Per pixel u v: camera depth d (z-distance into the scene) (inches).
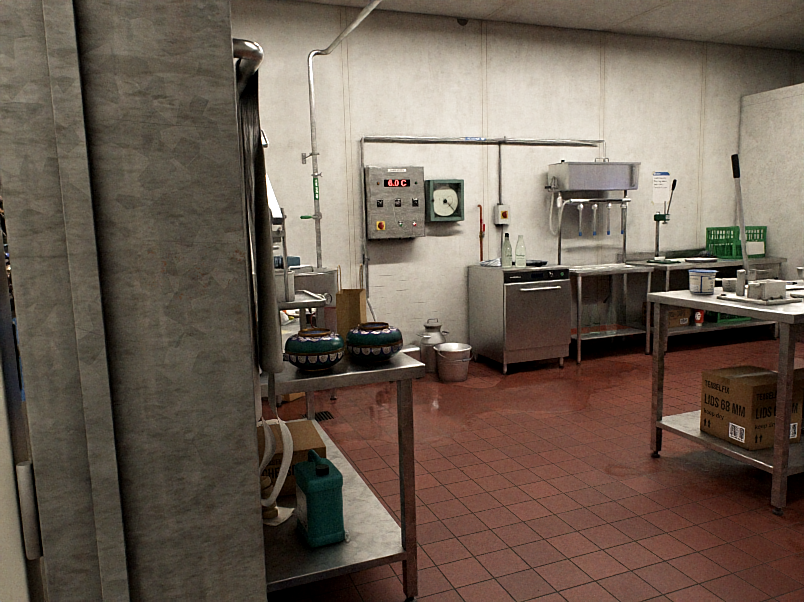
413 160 201.56
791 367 98.82
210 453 24.32
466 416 157.21
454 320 213.78
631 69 228.18
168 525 24.06
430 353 200.76
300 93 186.09
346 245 196.74
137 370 22.99
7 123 20.63
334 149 191.78
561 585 84.63
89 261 21.57
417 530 100.60
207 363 23.88
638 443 135.66
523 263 203.80
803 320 96.56
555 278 197.74
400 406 77.26
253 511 25.22
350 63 190.47
